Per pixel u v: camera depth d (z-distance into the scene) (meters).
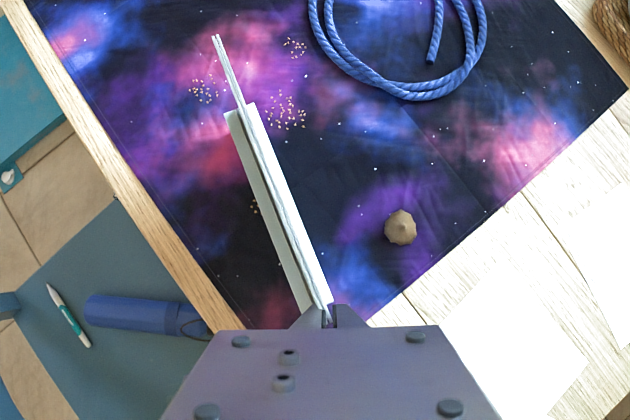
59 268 0.679
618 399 0.396
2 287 1.108
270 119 0.423
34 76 1.160
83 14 0.434
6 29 1.180
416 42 0.442
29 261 1.122
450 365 0.113
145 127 0.418
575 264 0.415
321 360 0.121
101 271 0.681
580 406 0.394
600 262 0.416
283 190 0.364
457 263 0.411
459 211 0.417
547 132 0.433
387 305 0.403
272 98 0.427
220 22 0.437
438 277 0.408
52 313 0.668
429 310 0.403
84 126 0.417
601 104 0.441
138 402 0.653
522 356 0.399
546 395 0.394
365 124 0.426
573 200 0.425
